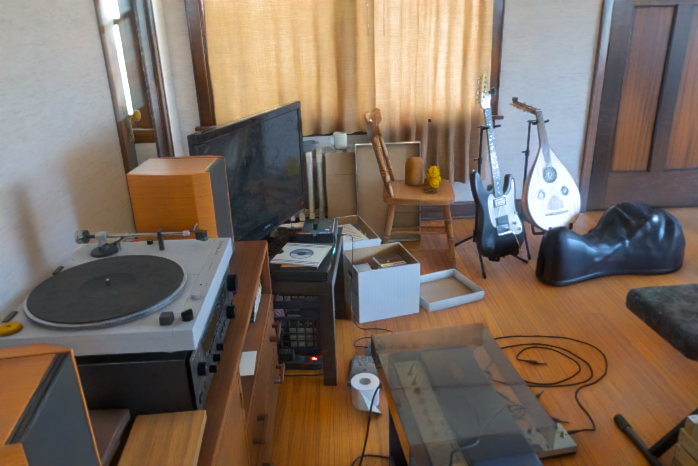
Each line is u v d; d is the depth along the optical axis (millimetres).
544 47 3438
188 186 1519
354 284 2564
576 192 3168
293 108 2389
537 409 1979
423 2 3213
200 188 1529
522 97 3545
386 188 3000
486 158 3612
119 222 2450
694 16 3427
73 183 2028
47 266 1818
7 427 584
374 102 3408
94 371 985
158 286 1094
